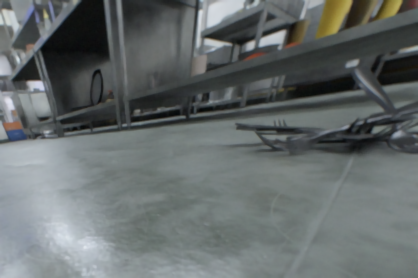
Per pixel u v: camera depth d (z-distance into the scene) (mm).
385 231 84
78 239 116
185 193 157
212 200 137
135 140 619
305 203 115
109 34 1262
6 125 5260
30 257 106
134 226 120
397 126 168
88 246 107
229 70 882
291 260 77
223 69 897
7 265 102
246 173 179
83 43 2006
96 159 382
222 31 2263
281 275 71
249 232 98
